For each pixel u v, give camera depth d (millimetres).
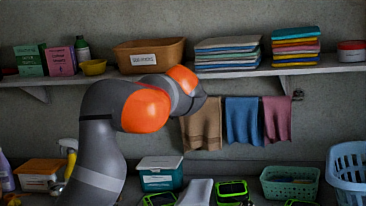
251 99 1982
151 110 1245
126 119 1244
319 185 2004
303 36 1725
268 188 1910
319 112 1997
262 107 2060
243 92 2064
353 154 2010
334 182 1562
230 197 1907
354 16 1849
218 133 2058
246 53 1788
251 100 1982
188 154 2232
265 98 1965
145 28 2104
